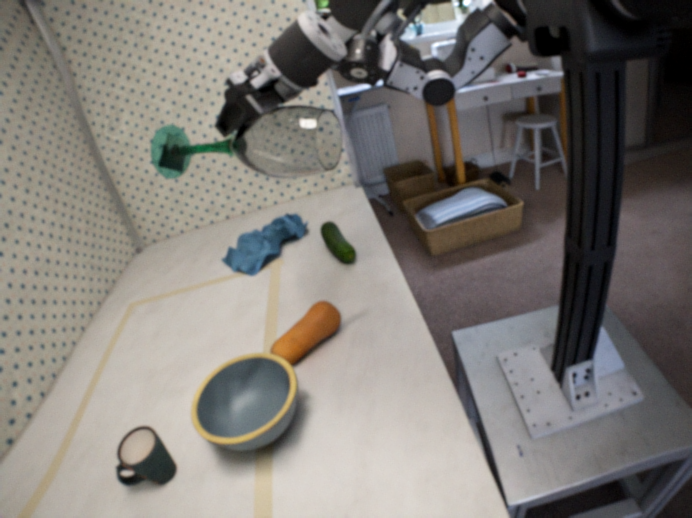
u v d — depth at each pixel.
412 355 0.543
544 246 1.869
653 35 0.302
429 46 2.467
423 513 0.340
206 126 1.057
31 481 0.449
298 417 0.491
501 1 0.467
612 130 0.402
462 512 0.329
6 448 0.504
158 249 1.161
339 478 0.399
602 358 0.617
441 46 2.221
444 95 0.592
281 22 0.945
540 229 2.014
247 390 0.522
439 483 0.366
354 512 0.357
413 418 0.450
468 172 2.655
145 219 1.164
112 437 0.507
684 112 2.319
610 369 0.637
